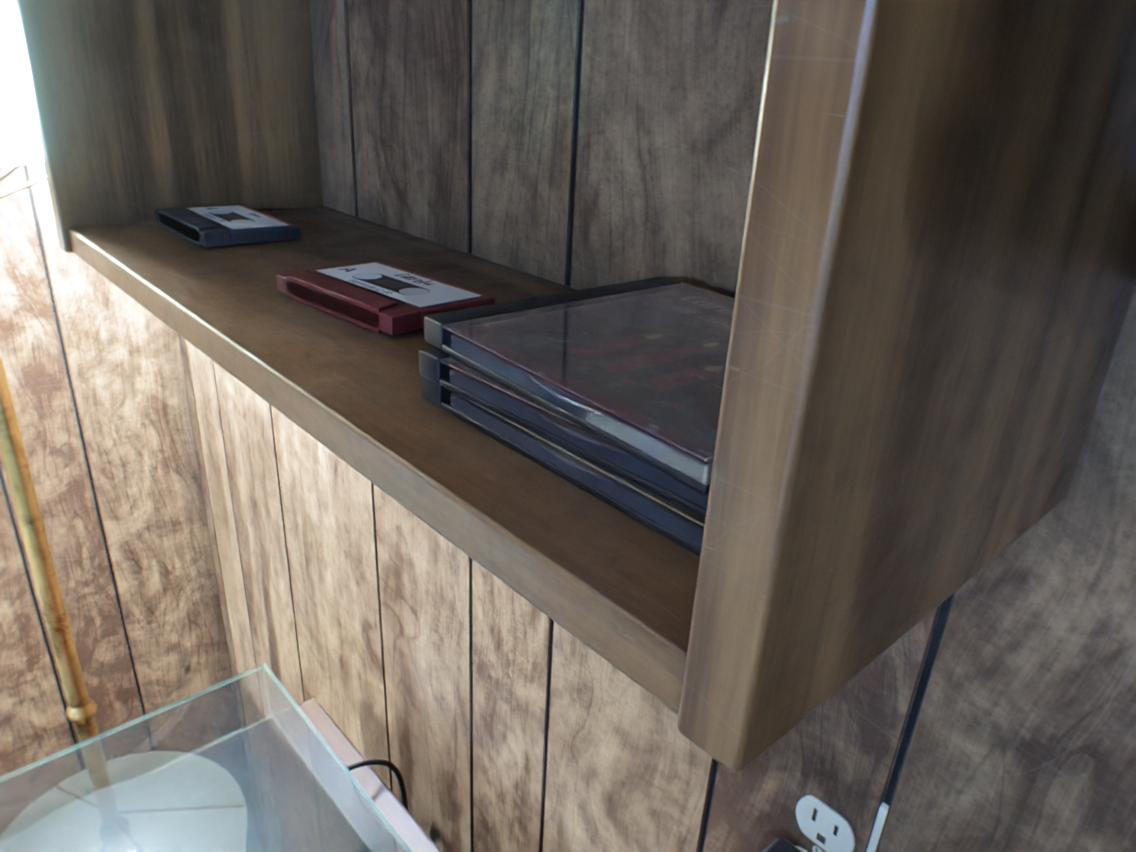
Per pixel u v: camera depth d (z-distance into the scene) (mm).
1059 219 190
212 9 570
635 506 235
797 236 129
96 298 997
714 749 175
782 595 156
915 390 166
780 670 168
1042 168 173
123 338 1034
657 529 227
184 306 401
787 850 431
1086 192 197
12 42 592
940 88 131
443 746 758
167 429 1112
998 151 155
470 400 281
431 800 813
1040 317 205
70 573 1088
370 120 587
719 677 168
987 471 218
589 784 583
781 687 171
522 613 594
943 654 345
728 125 362
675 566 213
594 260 448
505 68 464
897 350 154
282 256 505
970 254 162
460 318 299
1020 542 309
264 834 634
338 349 354
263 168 632
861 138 120
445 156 528
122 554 1128
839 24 116
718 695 169
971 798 352
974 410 194
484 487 247
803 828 431
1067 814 320
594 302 335
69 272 968
